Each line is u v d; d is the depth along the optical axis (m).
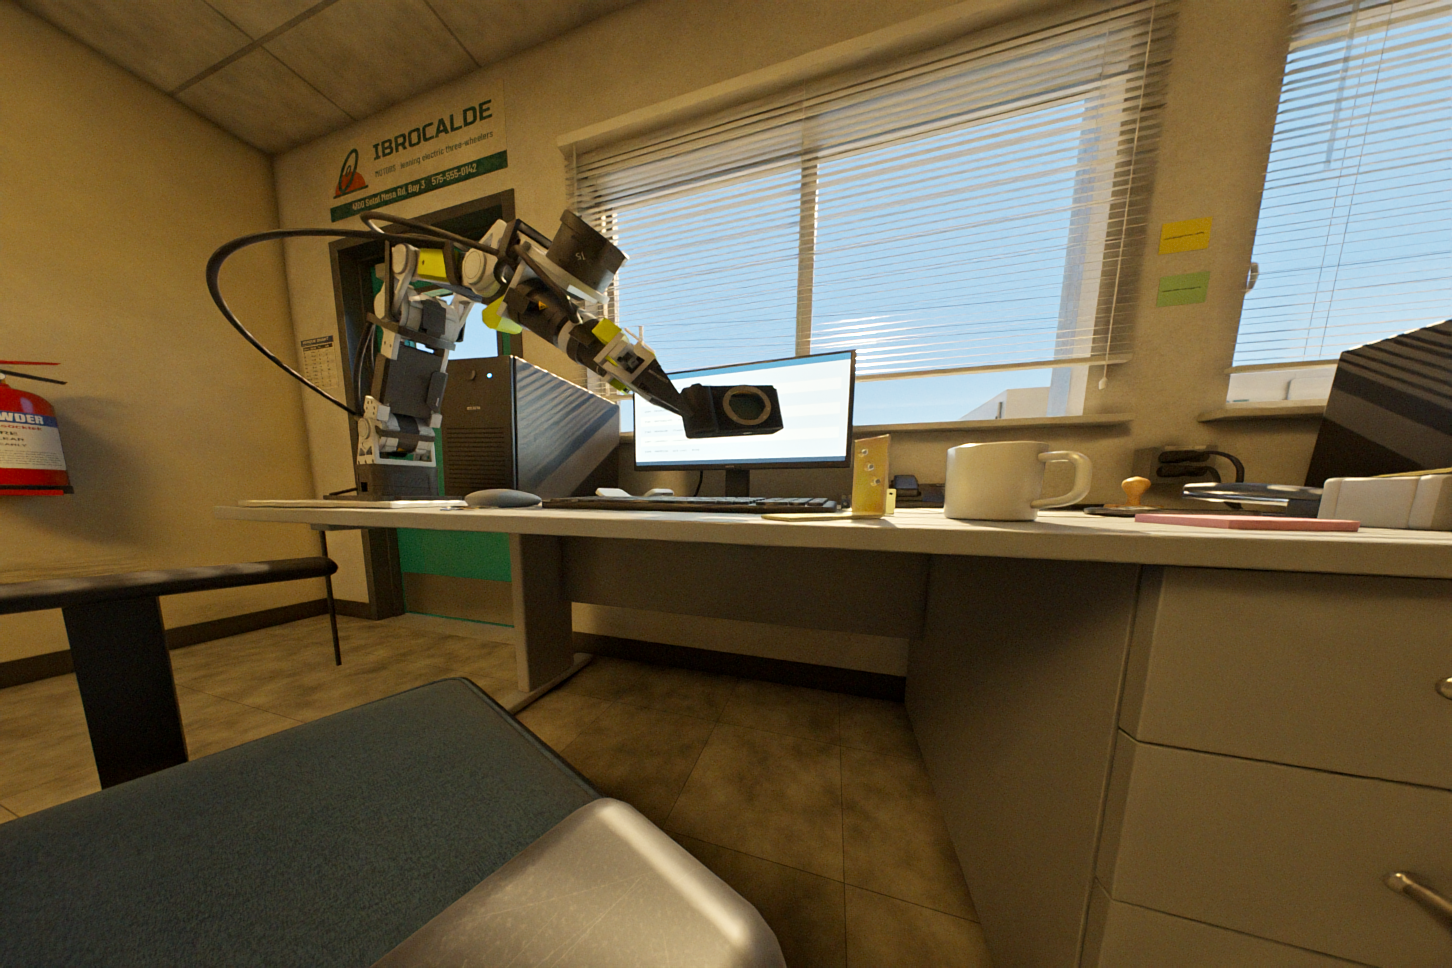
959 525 0.278
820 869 0.548
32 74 1.024
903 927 0.475
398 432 0.540
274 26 1.045
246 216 1.401
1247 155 0.697
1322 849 0.227
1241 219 0.709
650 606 0.993
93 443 1.133
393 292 0.451
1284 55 0.654
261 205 1.435
